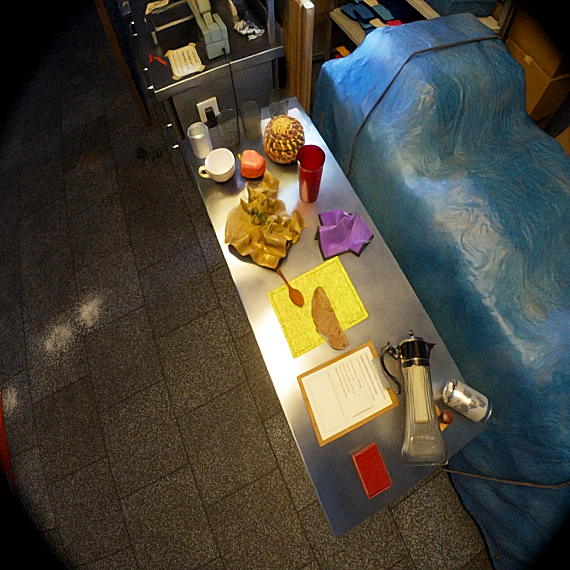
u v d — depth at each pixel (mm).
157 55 1127
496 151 939
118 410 1461
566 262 825
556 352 674
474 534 1282
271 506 1332
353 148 1100
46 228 1832
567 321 713
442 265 906
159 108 2209
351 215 990
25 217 1865
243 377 1532
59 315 1627
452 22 977
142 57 2458
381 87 958
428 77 843
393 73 916
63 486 1318
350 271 922
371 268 927
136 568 1214
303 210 997
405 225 999
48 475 1330
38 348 1556
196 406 1480
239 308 1660
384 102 957
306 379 805
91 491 1321
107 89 2311
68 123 2179
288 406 785
